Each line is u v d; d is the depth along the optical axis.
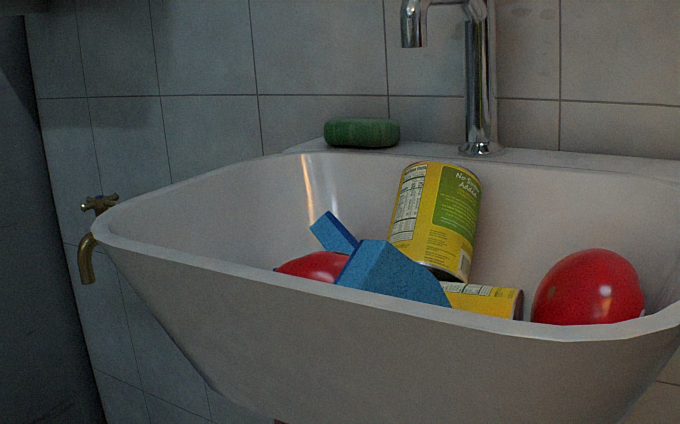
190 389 1.110
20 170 1.139
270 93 0.803
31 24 1.073
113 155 1.034
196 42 0.850
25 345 1.183
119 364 1.234
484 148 0.596
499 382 0.293
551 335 0.263
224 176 0.617
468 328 0.279
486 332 0.274
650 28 0.531
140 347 1.165
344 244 0.560
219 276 0.367
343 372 0.359
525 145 0.634
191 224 0.572
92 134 1.052
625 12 0.539
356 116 0.740
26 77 1.124
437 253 0.485
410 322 0.298
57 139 1.123
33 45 1.087
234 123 0.854
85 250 0.898
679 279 0.348
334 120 0.683
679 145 0.546
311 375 0.382
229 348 0.419
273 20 0.766
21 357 1.176
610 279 0.419
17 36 1.094
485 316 0.285
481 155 0.595
